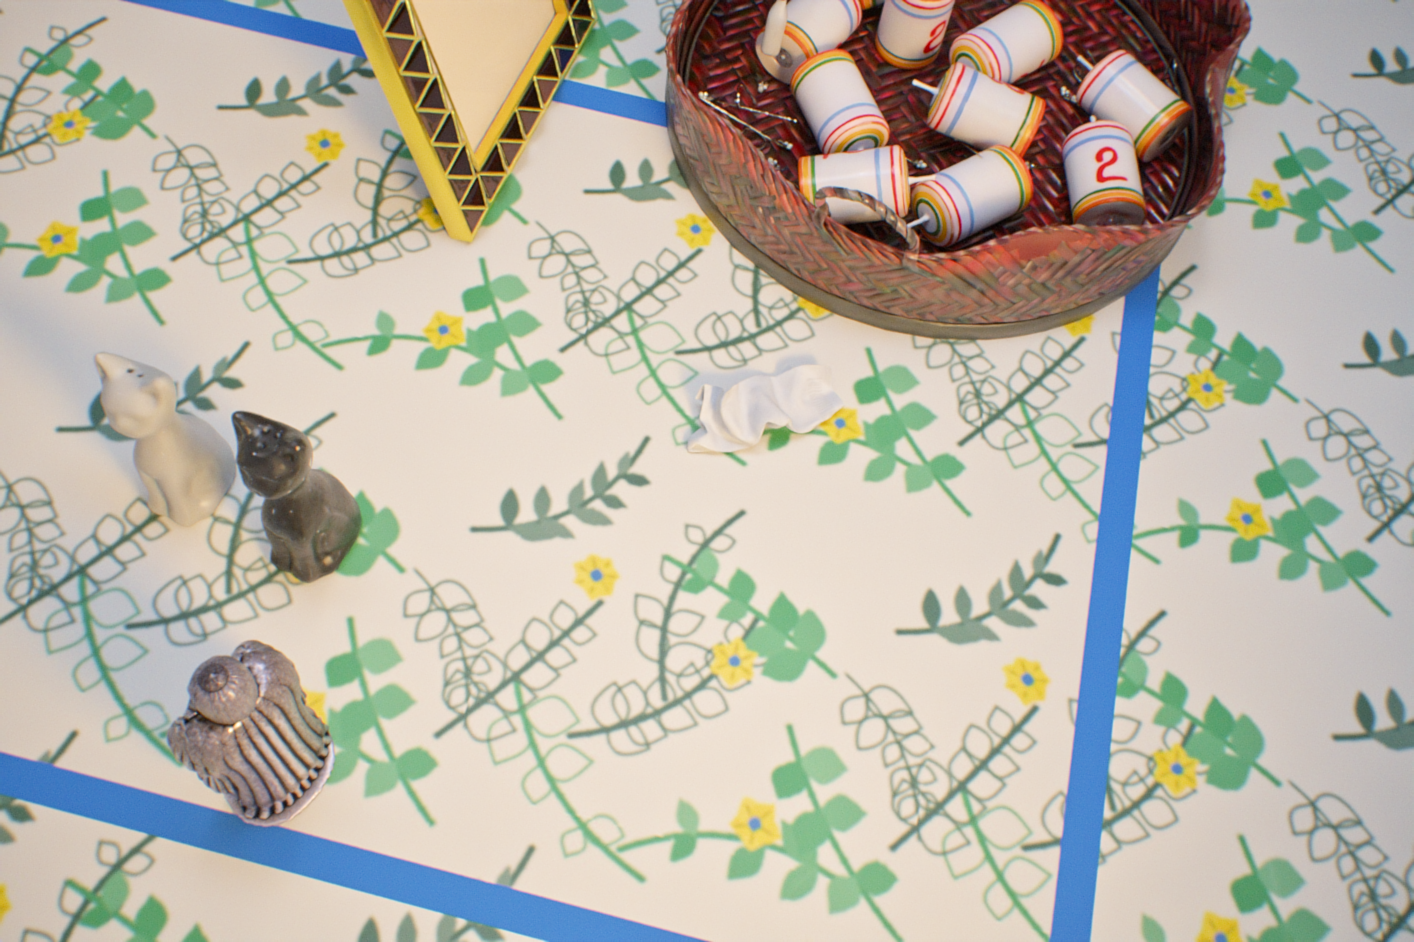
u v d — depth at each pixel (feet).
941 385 2.597
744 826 2.219
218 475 2.354
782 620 2.375
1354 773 2.321
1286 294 2.737
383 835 2.178
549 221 2.702
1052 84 2.916
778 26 2.708
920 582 2.422
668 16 2.949
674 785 2.241
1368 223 2.827
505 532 2.413
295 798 2.184
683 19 2.666
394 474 2.448
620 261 2.672
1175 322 2.692
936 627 2.387
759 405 2.487
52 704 2.234
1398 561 2.498
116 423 2.125
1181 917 2.201
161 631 2.298
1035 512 2.495
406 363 2.546
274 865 2.147
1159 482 2.537
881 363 2.610
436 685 2.288
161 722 2.233
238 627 2.309
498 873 2.164
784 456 2.512
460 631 2.330
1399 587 2.476
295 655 2.295
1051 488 2.518
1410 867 2.258
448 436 2.487
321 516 2.234
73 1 2.865
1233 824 2.271
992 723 2.319
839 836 2.222
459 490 2.442
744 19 2.938
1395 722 2.365
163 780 2.193
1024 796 2.269
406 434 2.483
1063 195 2.789
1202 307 2.711
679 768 2.253
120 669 2.266
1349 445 2.597
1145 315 2.693
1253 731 2.342
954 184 2.617
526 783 2.227
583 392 2.543
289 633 2.310
